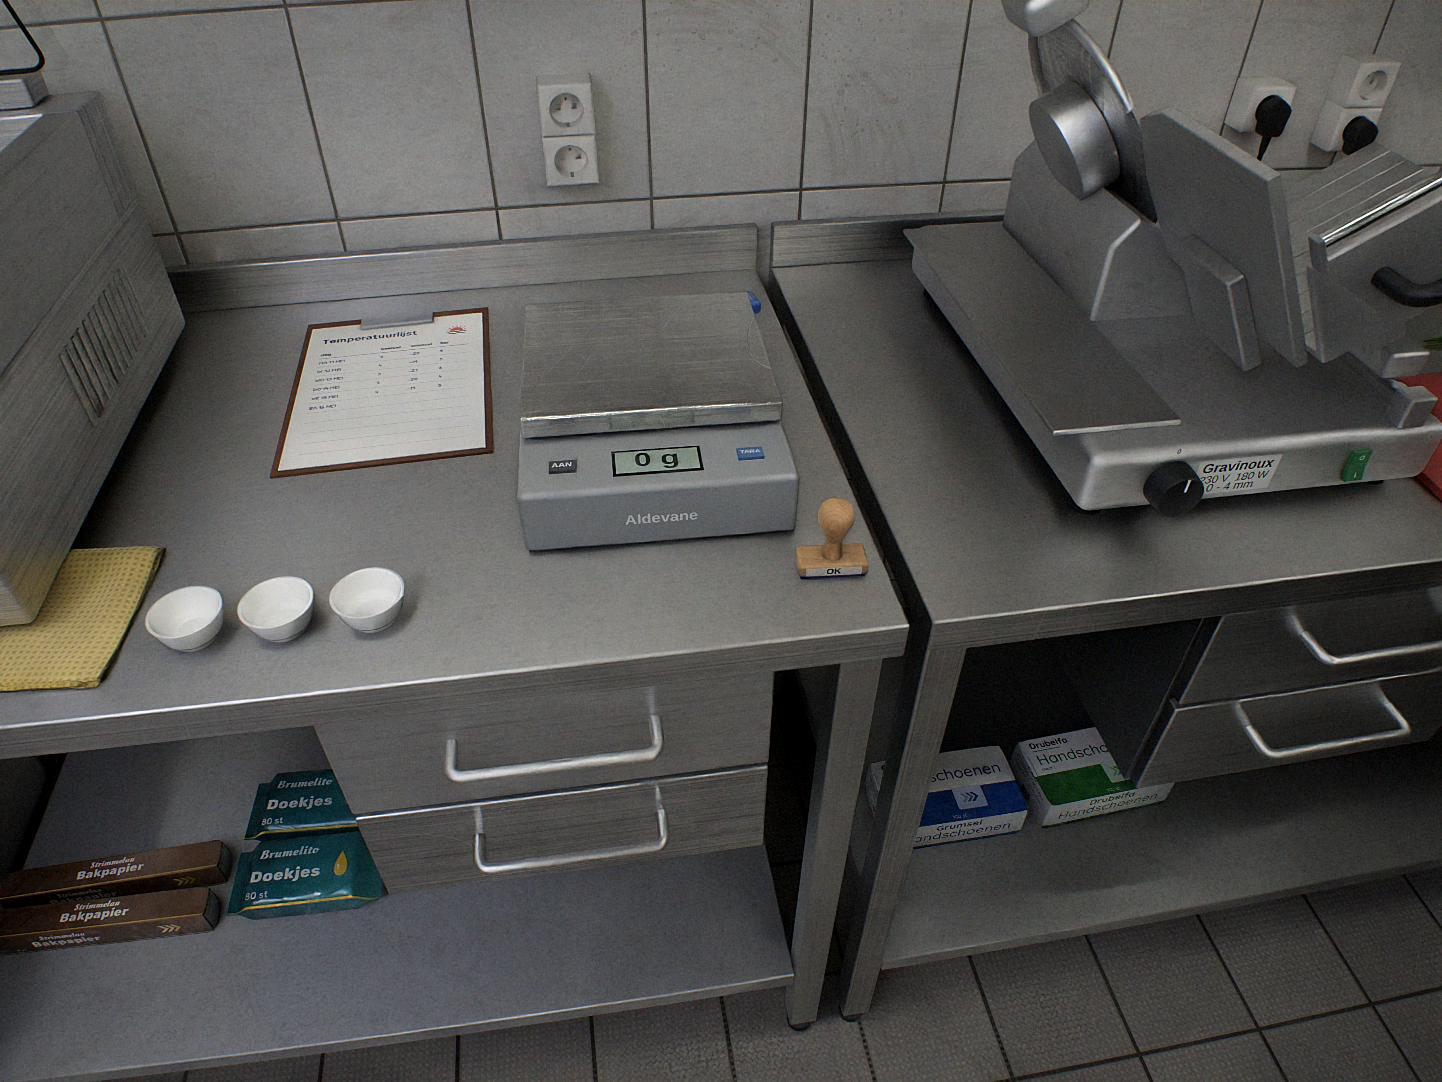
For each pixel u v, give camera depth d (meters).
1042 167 1.121
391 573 0.817
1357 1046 1.392
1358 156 0.924
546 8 1.081
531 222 1.244
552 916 1.351
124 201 1.018
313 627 0.809
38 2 0.990
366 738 0.818
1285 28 1.221
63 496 0.846
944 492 0.948
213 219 1.174
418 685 0.767
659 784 0.928
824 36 1.148
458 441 1.005
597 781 0.909
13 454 0.774
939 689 0.912
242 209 1.172
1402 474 0.925
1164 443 0.866
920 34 1.163
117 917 1.289
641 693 0.835
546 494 0.834
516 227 1.245
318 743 1.573
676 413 0.882
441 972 1.288
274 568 0.864
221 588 0.844
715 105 1.183
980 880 1.392
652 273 1.297
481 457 0.990
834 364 1.129
